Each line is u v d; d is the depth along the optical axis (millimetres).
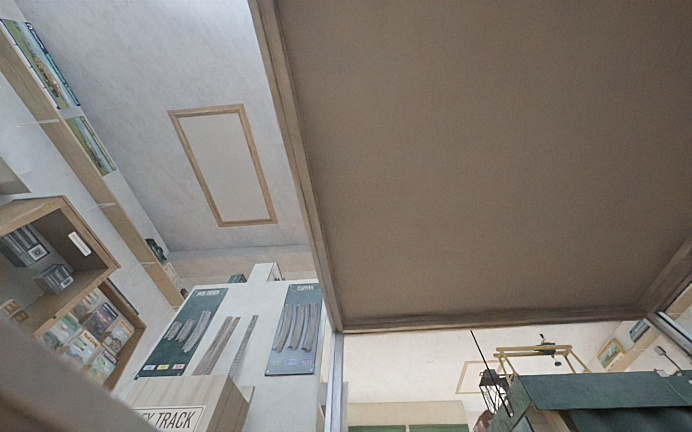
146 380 798
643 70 575
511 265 907
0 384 91
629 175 714
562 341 4239
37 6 1905
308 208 740
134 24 1959
